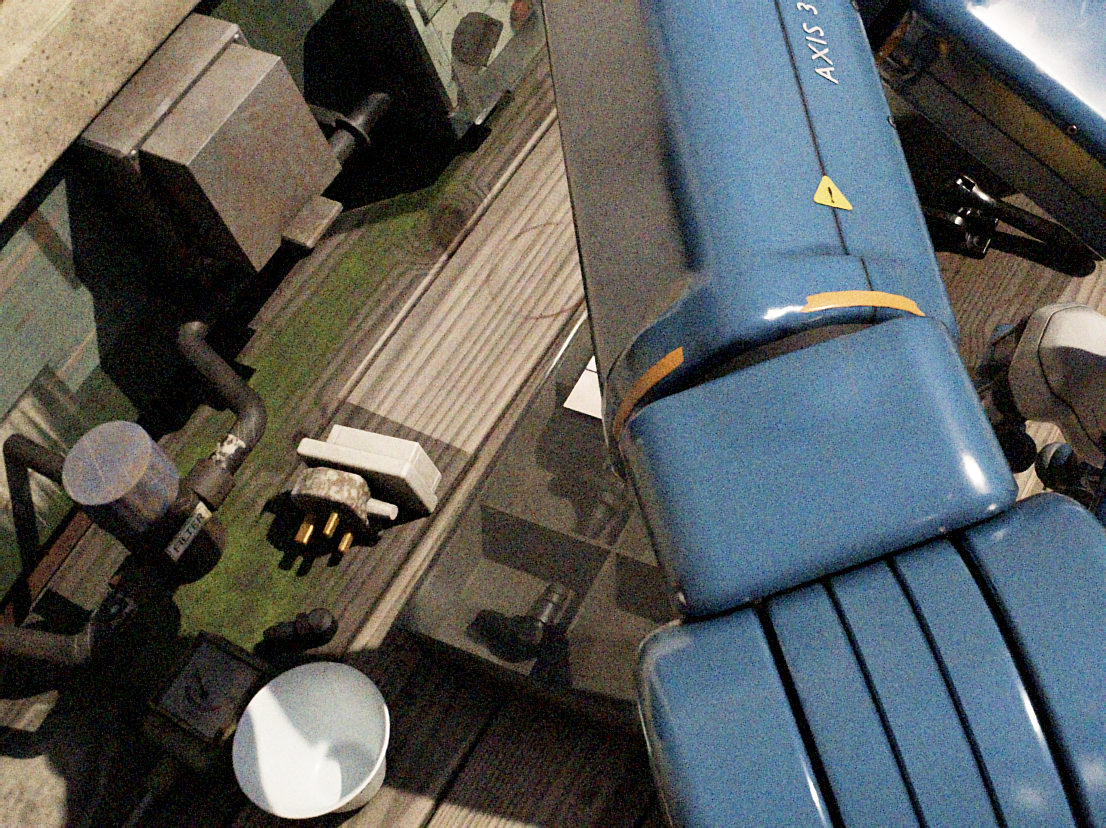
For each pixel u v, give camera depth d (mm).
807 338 387
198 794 901
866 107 449
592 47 467
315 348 1074
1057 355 685
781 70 439
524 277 1080
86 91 884
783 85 435
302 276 1114
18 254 901
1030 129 562
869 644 338
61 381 961
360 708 875
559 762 881
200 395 1068
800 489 366
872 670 334
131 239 977
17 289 908
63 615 985
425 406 1033
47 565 1020
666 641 358
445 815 872
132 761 919
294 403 1051
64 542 1028
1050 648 330
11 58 833
